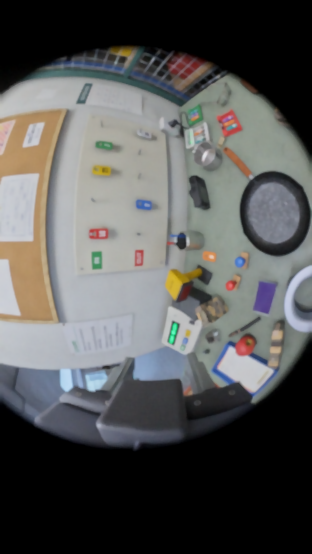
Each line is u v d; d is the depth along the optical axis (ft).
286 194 0.480
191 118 1.221
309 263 0.326
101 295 1.453
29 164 0.892
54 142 0.931
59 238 1.193
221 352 0.981
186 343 1.480
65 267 1.255
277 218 0.615
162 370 6.714
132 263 1.498
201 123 1.131
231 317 1.062
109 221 1.326
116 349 1.668
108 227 1.331
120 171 1.280
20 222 0.971
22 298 1.054
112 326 1.563
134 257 1.496
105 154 1.182
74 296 1.330
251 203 0.850
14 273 0.999
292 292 0.380
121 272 1.508
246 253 0.938
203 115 1.035
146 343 1.883
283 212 0.547
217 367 1.009
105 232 1.271
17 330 1.054
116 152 1.222
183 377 4.725
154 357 7.881
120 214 1.359
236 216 1.057
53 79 0.556
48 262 1.177
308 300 0.280
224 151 0.925
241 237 1.023
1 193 0.815
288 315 0.365
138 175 1.364
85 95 0.886
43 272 1.124
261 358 0.523
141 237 1.493
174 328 1.658
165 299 1.849
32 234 1.042
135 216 1.427
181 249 1.532
